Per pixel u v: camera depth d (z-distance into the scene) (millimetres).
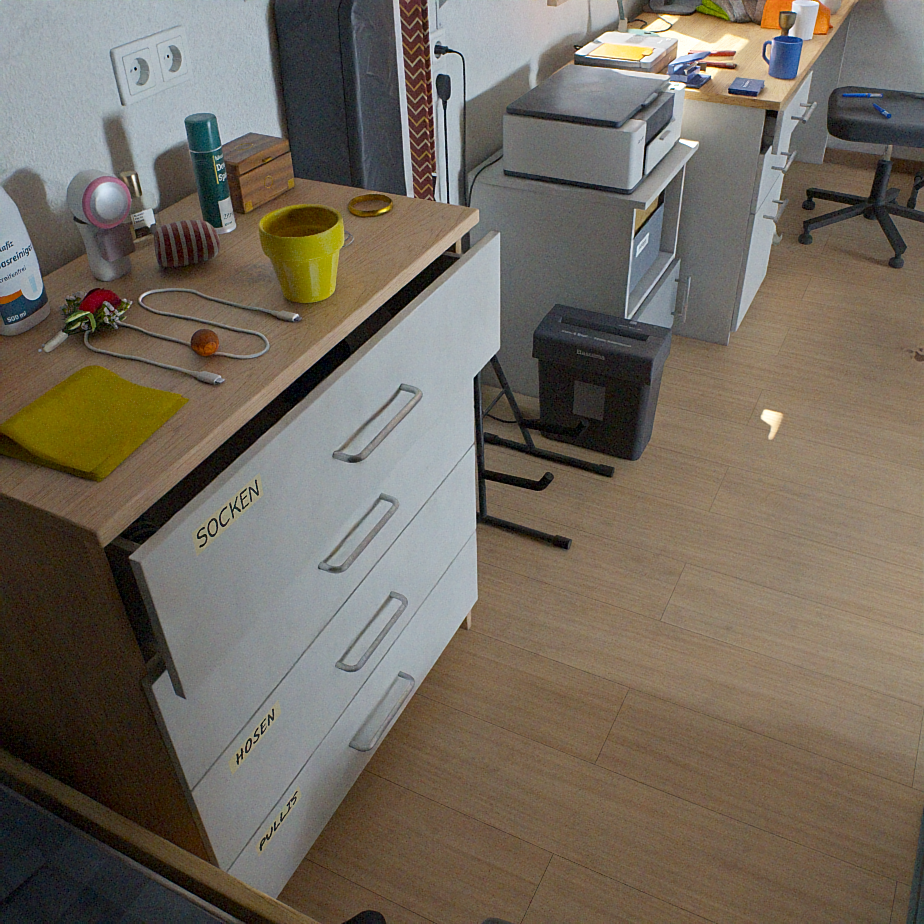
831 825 1563
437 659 1883
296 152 1674
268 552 1033
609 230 2216
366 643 1455
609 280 2293
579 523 2193
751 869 1507
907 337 2816
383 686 1563
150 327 1126
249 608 1027
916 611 1939
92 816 1130
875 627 1909
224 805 1189
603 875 1510
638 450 2348
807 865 1508
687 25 2974
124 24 1279
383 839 1573
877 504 2213
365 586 1398
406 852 1553
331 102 1581
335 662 1373
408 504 1460
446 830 1583
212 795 1155
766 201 2655
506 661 1873
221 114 1506
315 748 1388
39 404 952
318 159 1660
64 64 1209
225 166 1355
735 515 2198
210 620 965
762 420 2496
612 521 2195
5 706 1249
